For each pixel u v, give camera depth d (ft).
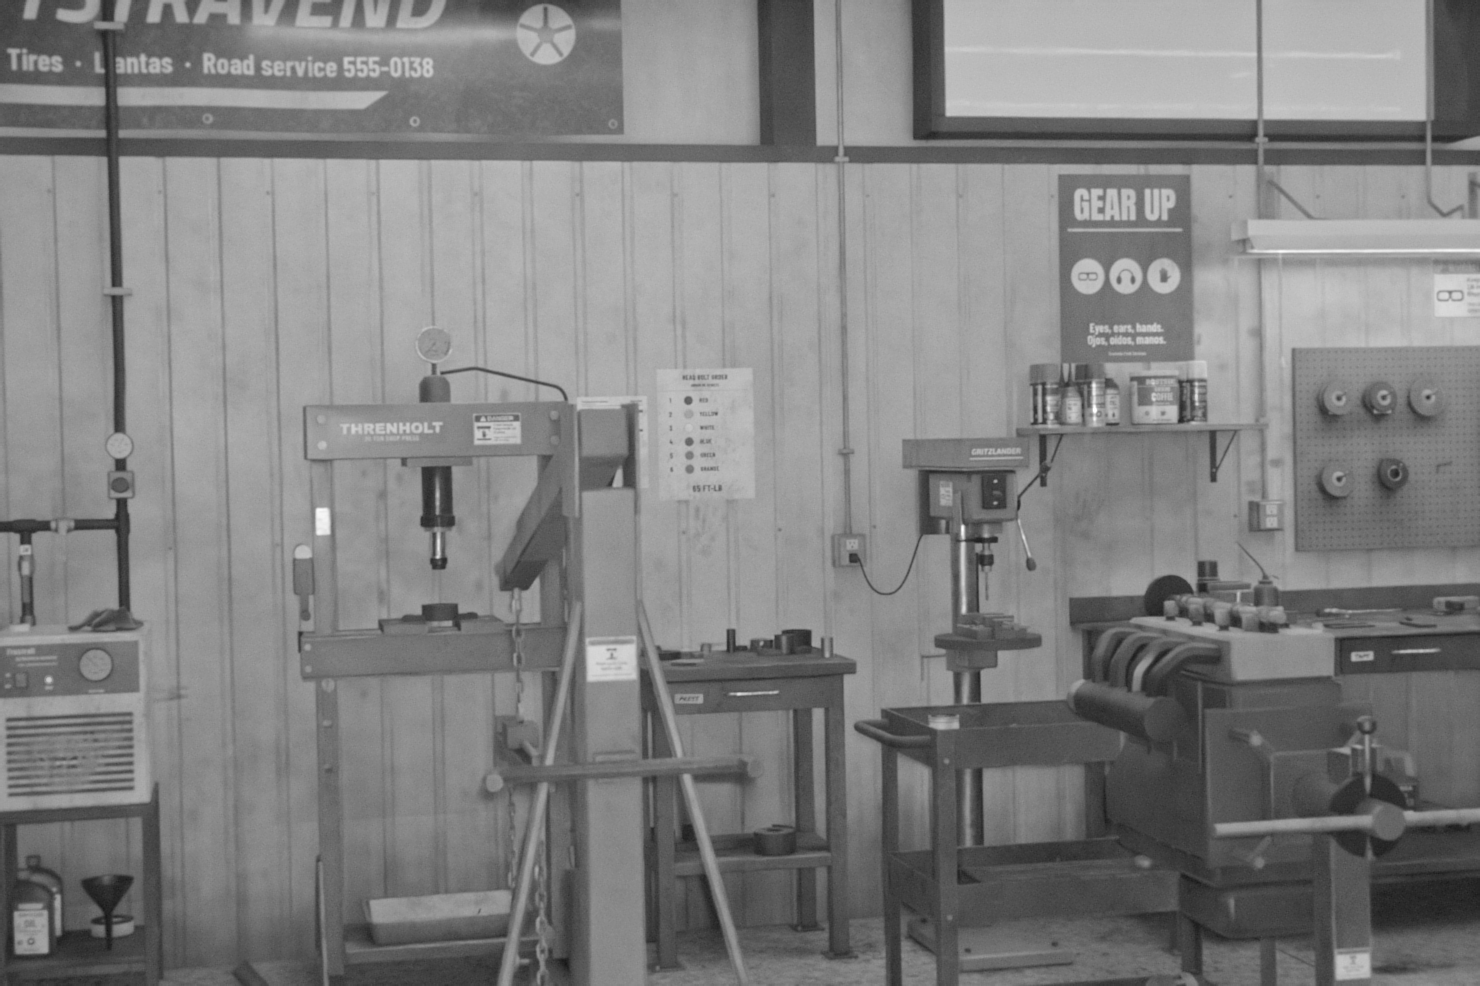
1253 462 23.598
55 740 19.319
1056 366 22.544
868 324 22.659
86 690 19.378
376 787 21.609
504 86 21.731
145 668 19.497
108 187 20.771
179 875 21.242
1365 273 23.862
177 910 21.244
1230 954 20.875
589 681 10.197
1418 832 22.996
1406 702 24.053
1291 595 23.580
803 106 22.435
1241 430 22.888
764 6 22.581
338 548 21.486
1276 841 12.636
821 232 22.531
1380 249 22.406
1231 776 12.866
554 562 20.468
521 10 21.747
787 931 22.184
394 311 21.564
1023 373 23.008
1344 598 23.716
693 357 22.230
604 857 10.227
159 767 21.153
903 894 16.280
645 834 21.842
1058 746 15.579
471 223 21.714
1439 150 23.998
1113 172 23.187
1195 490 23.472
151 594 21.107
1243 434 23.567
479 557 21.790
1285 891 13.108
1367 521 23.815
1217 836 11.675
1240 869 12.999
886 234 22.653
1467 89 24.092
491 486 21.804
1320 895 12.404
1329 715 12.996
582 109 21.916
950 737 15.391
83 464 20.949
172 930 21.208
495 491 21.814
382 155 21.502
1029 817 23.111
